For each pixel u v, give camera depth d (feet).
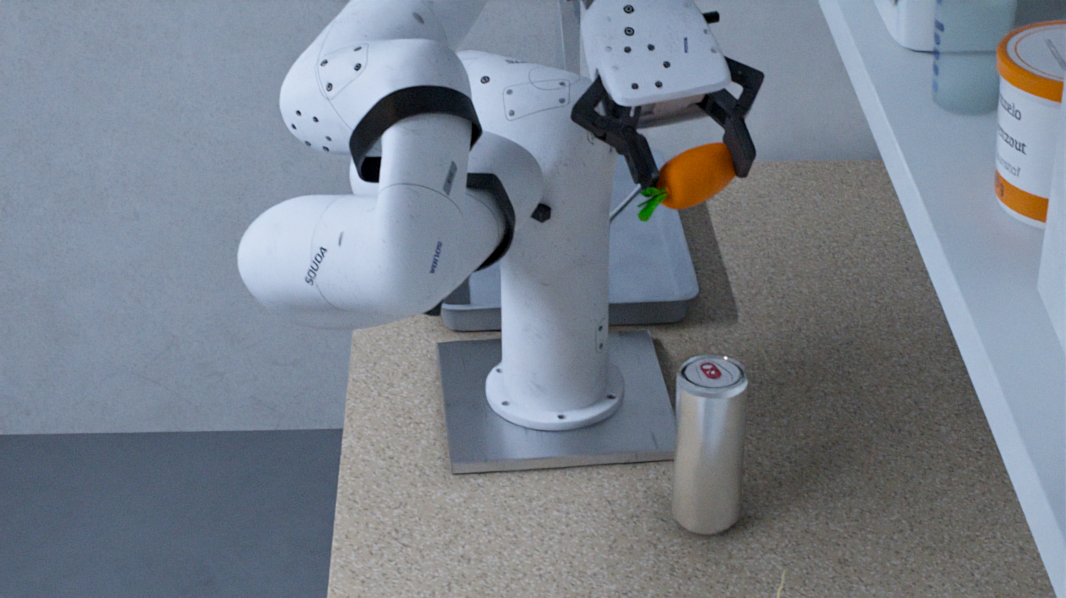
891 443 5.805
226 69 10.171
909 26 4.613
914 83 4.505
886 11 4.725
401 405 5.997
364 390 6.070
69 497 10.715
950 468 5.692
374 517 5.509
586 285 5.647
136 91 10.215
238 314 10.896
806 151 7.487
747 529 5.451
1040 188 3.843
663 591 5.220
